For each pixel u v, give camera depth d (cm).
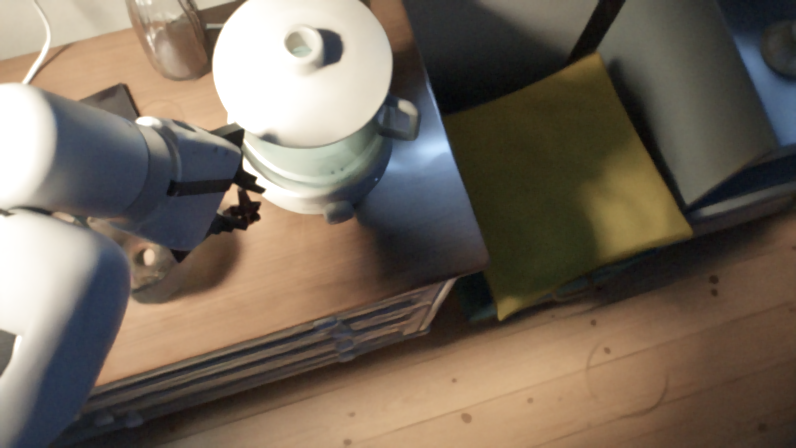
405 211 101.5
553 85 145.4
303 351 144.5
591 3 148.9
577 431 178.4
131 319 96.8
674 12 131.5
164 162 61.5
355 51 79.1
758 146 119.3
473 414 178.2
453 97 172.7
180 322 96.9
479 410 178.5
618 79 158.9
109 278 50.9
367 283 99.1
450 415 177.9
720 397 181.5
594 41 184.2
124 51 104.9
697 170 138.9
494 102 145.4
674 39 133.9
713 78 125.8
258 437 175.0
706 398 181.4
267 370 161.3
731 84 121.5
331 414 176.8
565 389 180.4
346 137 78.3
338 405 177.4
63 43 109.3
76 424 143.5
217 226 75.6
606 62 162.1
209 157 67.9
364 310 118.8
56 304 48.2
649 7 139.0
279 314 97.7
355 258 99.8
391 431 176.6
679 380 182.0
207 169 68.2
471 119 142.6
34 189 51.2
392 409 177.7
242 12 80.6
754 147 120.4
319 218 100.8
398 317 145.3
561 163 140.3
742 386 182.4
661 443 178.6
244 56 78.6
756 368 183.5
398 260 99.9
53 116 51.1
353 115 78.3
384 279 99.3
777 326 186.0
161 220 65.8
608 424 179.0
